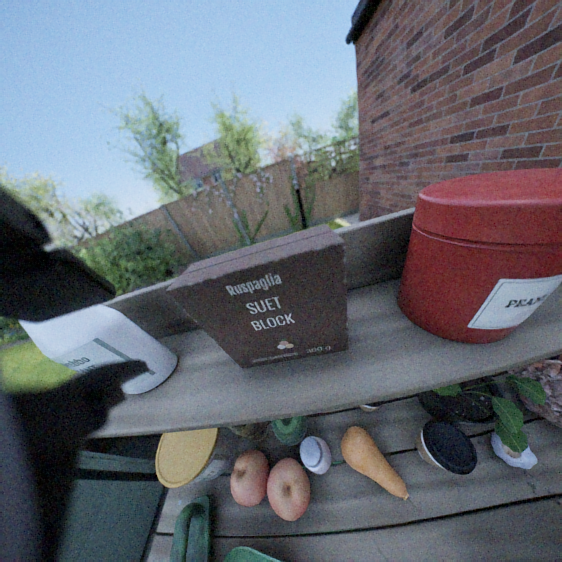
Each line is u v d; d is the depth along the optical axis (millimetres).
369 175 2478
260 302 106
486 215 74
